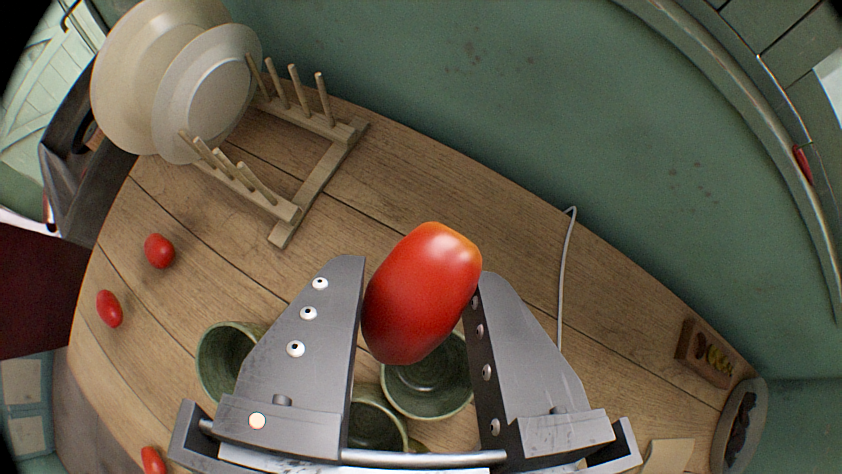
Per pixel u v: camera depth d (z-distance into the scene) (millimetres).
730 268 298
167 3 134
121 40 109
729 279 316
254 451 58
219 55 201
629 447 77
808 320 216
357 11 245
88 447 609
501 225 374
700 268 347
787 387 366
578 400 92
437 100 350
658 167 258
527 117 307
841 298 126
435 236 118
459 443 318
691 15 126
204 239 316
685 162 227
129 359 261
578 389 96
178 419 53
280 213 308
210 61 195
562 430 75
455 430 320
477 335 116
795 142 130
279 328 89
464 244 118
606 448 88
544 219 385
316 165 343
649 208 322
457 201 372
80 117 360
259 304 315
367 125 365
